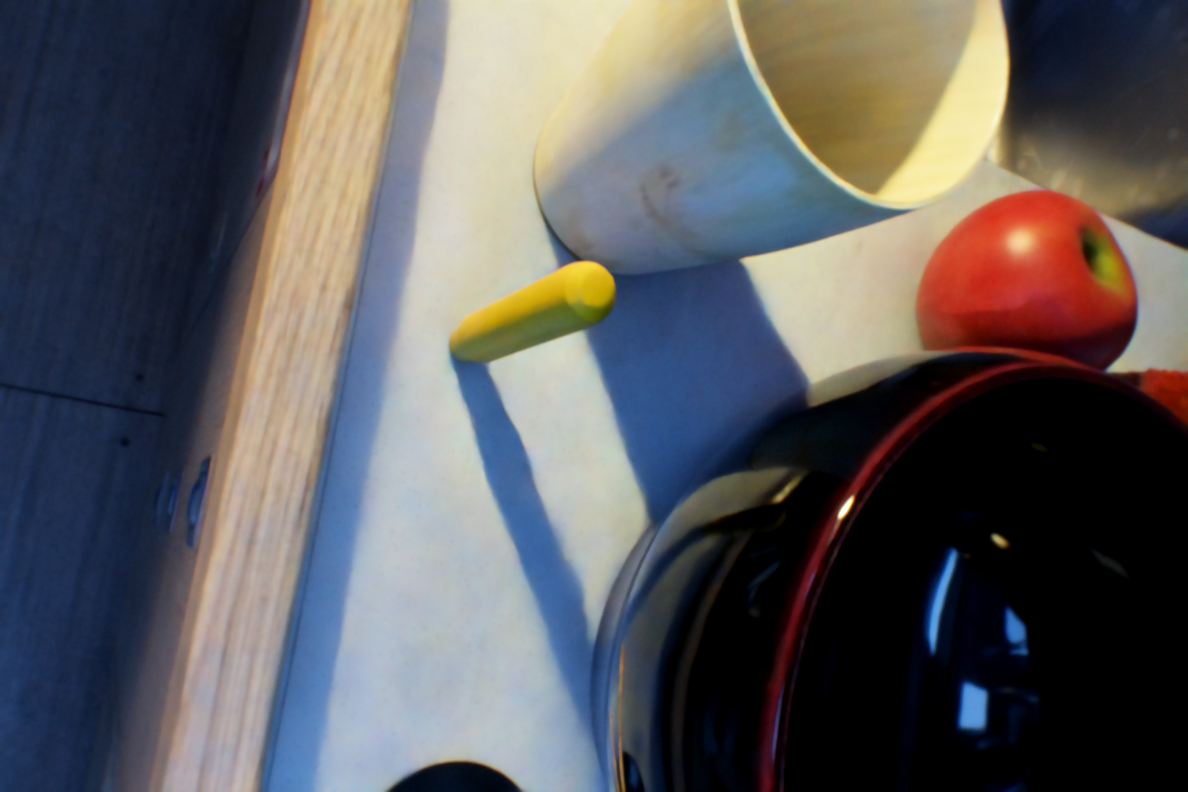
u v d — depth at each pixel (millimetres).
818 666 316
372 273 271
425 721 267
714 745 186
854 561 318
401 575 267
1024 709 314
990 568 316
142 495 1053
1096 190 566
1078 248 311
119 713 686
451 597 273
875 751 317
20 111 1030
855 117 260
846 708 318
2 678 982
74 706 1008
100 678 1021
